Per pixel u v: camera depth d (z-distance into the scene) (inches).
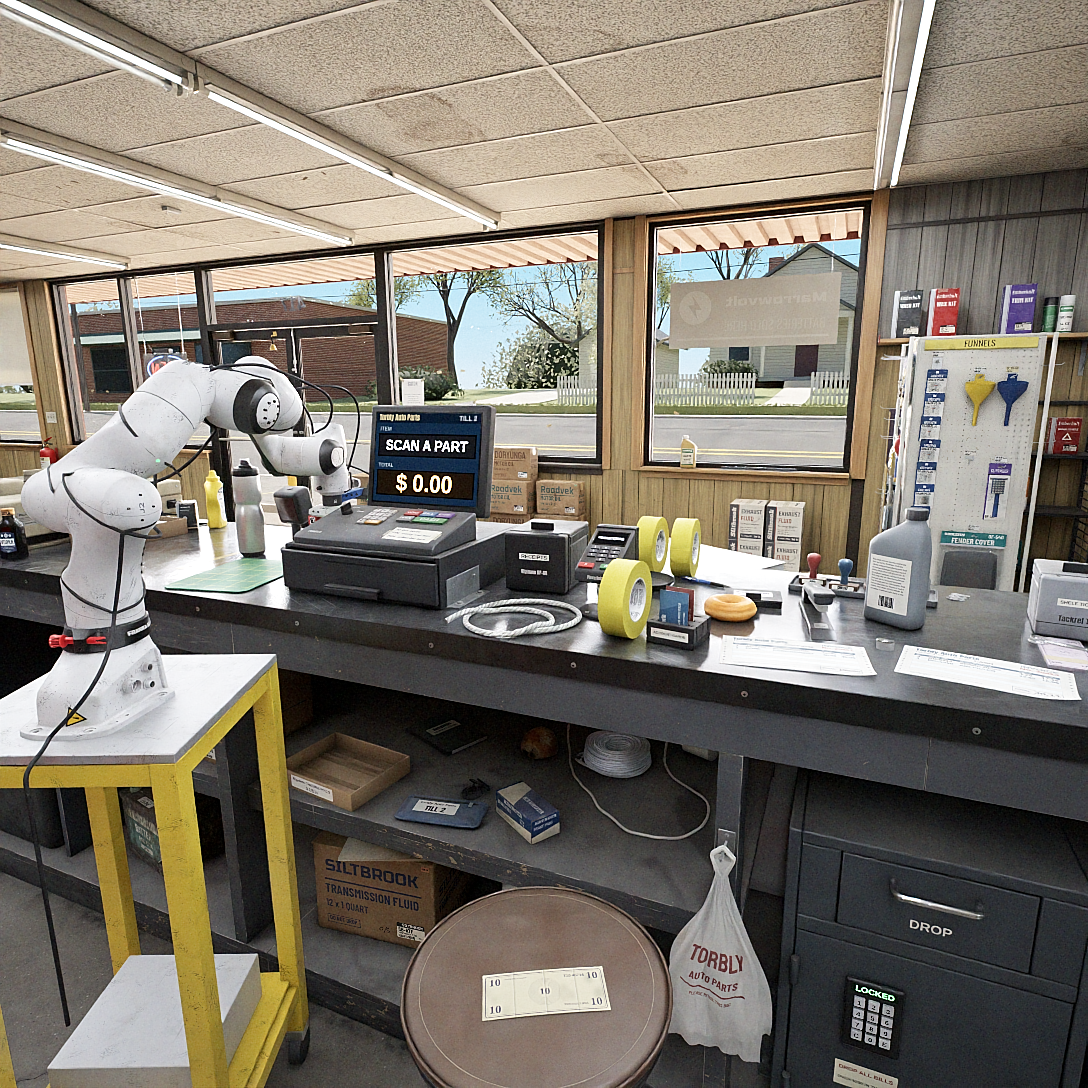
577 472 207.53
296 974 58.00
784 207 173.67
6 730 41.67
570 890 41.63
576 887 54.02
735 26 91.23
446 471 66.54
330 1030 63.25
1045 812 38.25
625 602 47.79
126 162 139.88
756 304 182.38
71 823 81.14
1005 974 42.84
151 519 42.19
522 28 91.53
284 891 56.38
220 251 231.76
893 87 104.58
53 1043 62.11
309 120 120.32
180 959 41.61
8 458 314.70
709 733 45.09
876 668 44.46
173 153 137.91
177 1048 47.87
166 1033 49.00
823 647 47.97
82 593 42.54
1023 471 126.25
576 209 181.39
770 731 43.47
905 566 50.68
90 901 77.96
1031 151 138.86
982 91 110.96
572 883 54.01
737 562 107.09
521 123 123.40
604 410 200.54
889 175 146.95
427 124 123.41
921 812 48.13
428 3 85.52
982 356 125.36
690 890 52.48
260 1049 52.15
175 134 127.89
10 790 82.90
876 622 53.36
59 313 288.03
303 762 70.14
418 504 67.84
